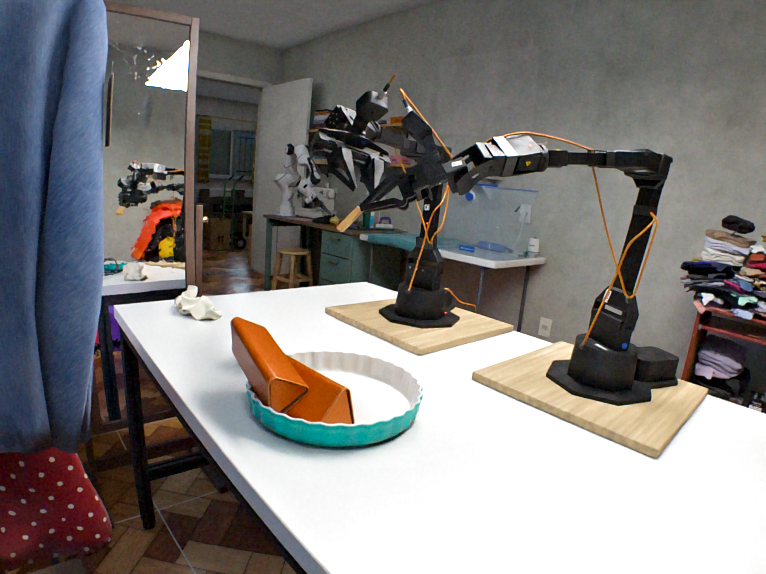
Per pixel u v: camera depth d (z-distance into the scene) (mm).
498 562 421
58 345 517
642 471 585
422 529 465
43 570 821
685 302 2214
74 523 645
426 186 660
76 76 460
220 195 8443
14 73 426
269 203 4920
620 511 500
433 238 1179
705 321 1778
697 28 1983
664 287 2294
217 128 8343
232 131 8558
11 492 588
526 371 897
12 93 430
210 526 1342
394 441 641
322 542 435
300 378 650
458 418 722
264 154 4913
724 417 755
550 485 554
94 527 664
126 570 1107
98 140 501
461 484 550
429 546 440
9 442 515
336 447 613
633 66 2277
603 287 2559
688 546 431
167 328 1015
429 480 555
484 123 3068
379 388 795
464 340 1086
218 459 593
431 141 721
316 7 3550
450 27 3186
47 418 530
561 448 645
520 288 2982
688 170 2138
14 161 449
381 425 610
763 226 1888
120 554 1159
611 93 2396
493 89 2982
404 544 441
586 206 2593
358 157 837
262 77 4824
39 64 435
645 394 789
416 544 442
